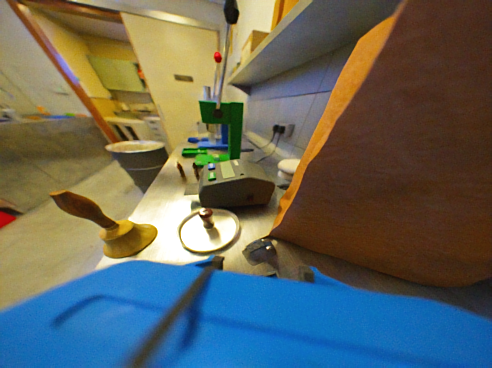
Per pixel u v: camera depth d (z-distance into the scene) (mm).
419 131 82
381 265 195
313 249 233
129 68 2927
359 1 221
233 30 1326
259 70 633
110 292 57
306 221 175
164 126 2234
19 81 1576
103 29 2403
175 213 299
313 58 456
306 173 131
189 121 2258
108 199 1445
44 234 1032
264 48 409
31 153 1238
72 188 1580
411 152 91
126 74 2987
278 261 217
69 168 1551
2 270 805
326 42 352
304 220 175
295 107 588
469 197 100
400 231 143
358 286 192
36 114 1710
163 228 261
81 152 1724
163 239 239
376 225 149
